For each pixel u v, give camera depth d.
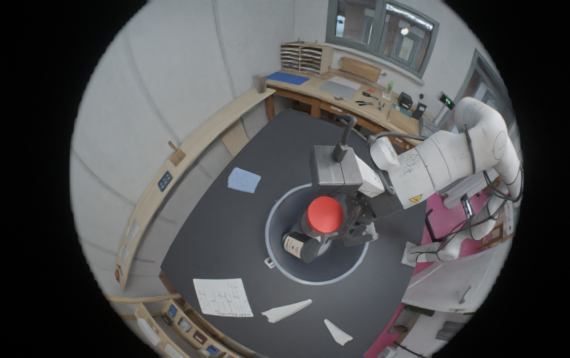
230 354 0.283
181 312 0.426
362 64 0.968
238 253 0.554
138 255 0.545
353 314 0.389
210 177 1.283
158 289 0.604
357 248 0.367
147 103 0.425
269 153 0.841
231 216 0.644
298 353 0.263
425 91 0.820
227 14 0.440
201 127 0.886
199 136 0.835
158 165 0.690
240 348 0.496
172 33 0.264
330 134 0.929
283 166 0.794
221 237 0.586
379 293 0.432
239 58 0.840
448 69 0.444
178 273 0.447
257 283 0.486
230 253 0.550
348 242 0.204
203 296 0.408
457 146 0.077
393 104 0.973
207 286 0.444
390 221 0.624
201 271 0.482
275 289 0.475
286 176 0.762
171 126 0.677
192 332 0.331
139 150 0.499
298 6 0.732
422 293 0.512
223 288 0.453
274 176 0.762
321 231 0.245
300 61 1.131
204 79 0.714
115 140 0.289
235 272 0.505
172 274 0.433
